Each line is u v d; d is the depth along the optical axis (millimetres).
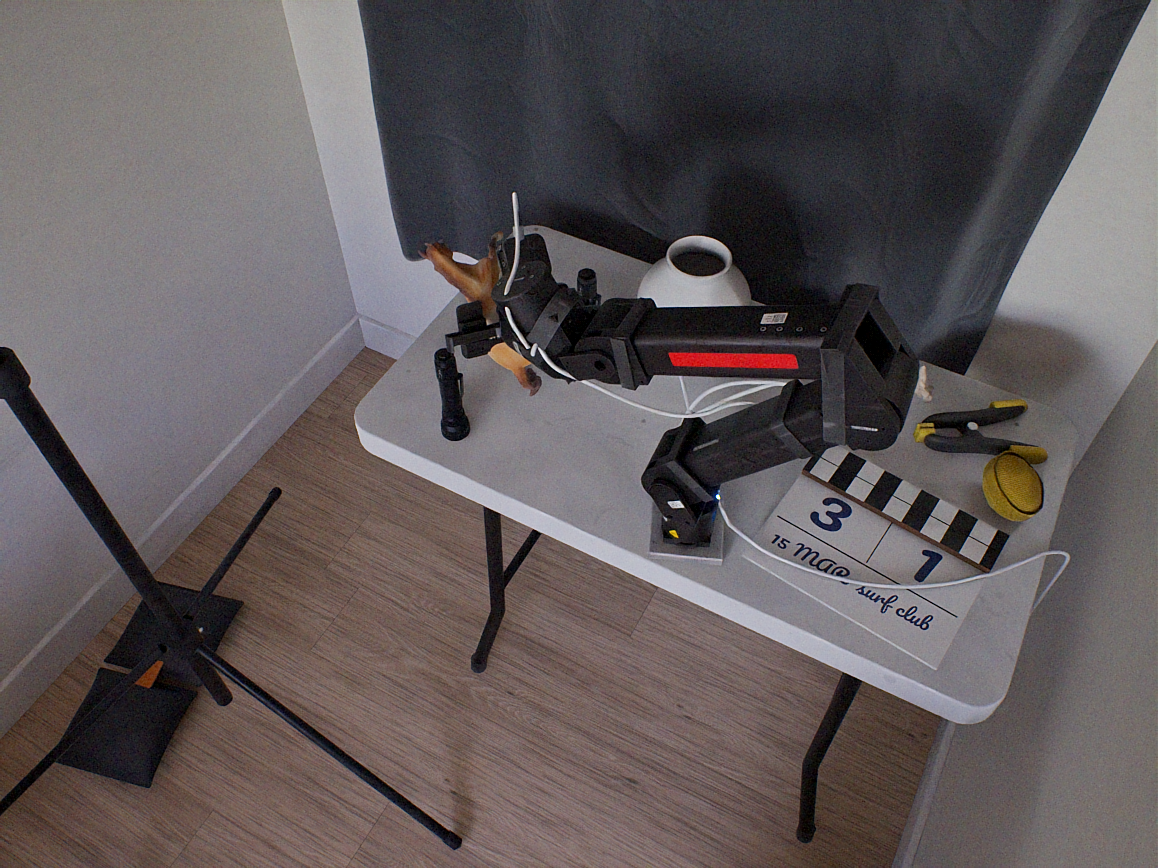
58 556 1708
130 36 1439
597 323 934
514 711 1758
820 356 818
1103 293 1314
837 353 785
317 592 1912
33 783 1674
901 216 1223
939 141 1130
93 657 1824
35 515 1625
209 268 1779
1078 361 1409
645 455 1216
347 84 1752
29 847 1606
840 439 855
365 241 2060
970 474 1196
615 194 1497
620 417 1255
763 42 1208
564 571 1941
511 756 1706
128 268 1607
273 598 1904
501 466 1206
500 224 1636
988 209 1188
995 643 1053
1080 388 1440
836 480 1173
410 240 1671
